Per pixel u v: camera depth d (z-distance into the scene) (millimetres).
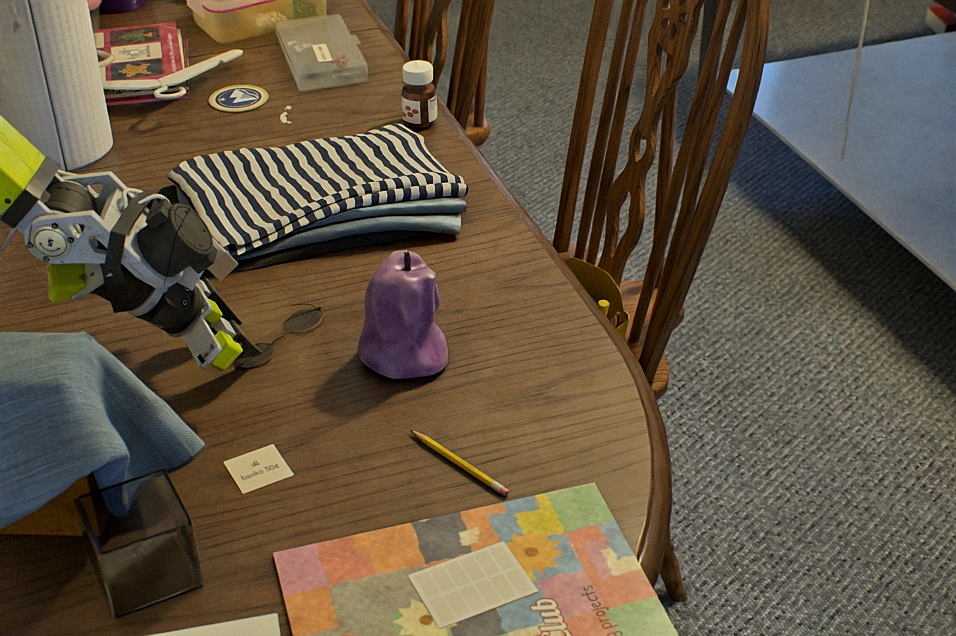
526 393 1351
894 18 3985
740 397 2537
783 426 2465
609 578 1138
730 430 2459
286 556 1165
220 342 1299
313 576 1145
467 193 1681
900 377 2579
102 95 1755
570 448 1281
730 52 1627
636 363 1402
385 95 1912
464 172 1725
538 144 3375
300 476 1255
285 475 1255
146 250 1243
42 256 1224
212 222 1555
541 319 1455
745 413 2498
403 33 2564
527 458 1270
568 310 1468
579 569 1147
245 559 1168
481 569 1148
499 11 4076
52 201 1222
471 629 1094
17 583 1149
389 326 1345
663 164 1936
